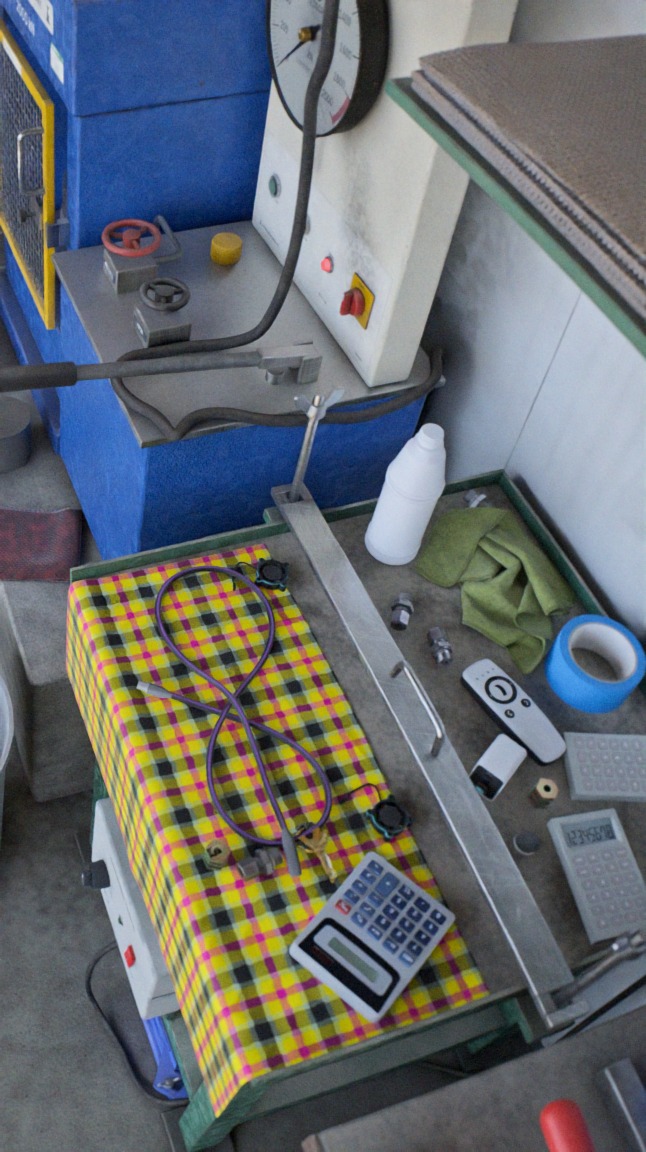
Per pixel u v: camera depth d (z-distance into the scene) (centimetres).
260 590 123.2
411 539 121.5
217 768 109.4
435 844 102.6
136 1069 155.3
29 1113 151.9
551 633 116.5
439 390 147.8
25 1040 159.0
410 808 105.3
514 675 114.8
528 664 115.2
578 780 104.4
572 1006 87.9
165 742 111.7
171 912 105.4
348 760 109.2
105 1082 154.3
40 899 173.9
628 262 65.8
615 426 112.5
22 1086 154.5
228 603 123.0
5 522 174.0
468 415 141.8
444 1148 73.1
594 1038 77.3
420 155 106.2
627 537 114.1
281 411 127.3
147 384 131.3
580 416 118.2
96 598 123.9
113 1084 154.1
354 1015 92.2
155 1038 157.1
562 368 119.6
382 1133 74.3
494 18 93.1
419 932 94.8
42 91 144.9
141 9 128.1
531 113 75.1
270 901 99.8
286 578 123.5
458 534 127.0
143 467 130.4
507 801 105.0
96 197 148.7
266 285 143.4
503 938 95.8
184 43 133.0
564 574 122.7
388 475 118.0
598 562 120.2
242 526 144.4
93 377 122.0
